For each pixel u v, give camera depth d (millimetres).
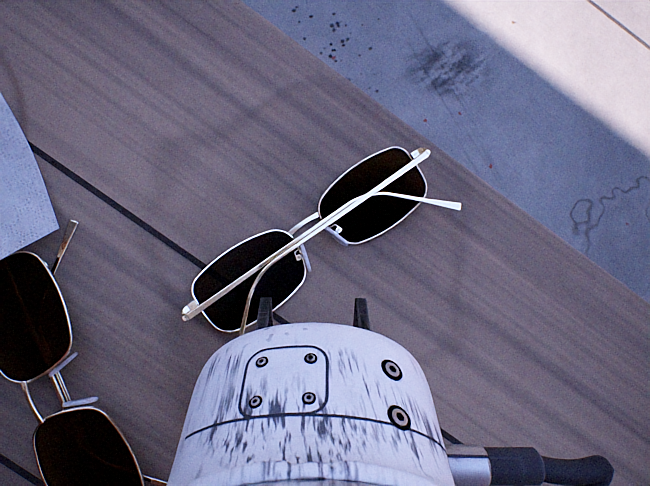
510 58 1070
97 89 213
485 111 1052
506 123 1057
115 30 216
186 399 208
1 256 190
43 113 209
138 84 215
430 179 230
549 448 227
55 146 209
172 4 220
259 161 220
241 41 223
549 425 228
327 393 111
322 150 224
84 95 212
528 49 1077
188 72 218
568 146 1072
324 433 102
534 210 1050
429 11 1053
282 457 97
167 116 216
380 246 224
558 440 228
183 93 217
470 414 224
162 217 212
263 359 121
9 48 209
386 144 228
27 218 196
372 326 221
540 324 231
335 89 227
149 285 209
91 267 207
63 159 209
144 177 212
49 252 205
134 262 209
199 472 99
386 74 1029
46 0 213
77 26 214
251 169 219
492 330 228
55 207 207
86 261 207
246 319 197
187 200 214
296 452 98
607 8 1111
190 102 218
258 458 97
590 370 233
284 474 82
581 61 1092
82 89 212
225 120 219
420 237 227
